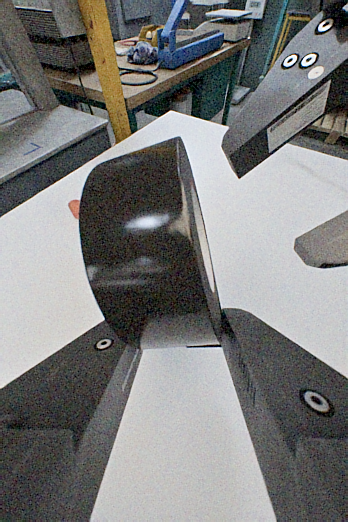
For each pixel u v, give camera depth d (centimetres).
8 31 52.9
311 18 9.7
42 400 5.1
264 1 226.6
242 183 48.9
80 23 47.8
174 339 7.0
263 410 5.2
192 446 21.7
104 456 5.4
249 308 30.7
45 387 5.5
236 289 32.5
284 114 8.9
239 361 7.4
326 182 49.4
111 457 21.2
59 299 31.3
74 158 62.1
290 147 59.2
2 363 26.1
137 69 78.8
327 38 8.3
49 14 63.2
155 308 6.0
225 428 22.6
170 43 74.4
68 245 37.4
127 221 5.7
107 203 6.1
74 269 34.4
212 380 25.3
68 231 39.4
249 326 8.8
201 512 19.1
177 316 6.1
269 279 33.7
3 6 50.2
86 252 6.0
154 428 22.6
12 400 5.1
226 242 38.2
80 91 72.4
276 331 8.4
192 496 19.7
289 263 35.5
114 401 6.1
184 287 5.6
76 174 50.4
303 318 29.9
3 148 54.4
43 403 5.0
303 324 29.4
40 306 30.6
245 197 45.9
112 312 6.3
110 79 56.2
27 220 41.1
